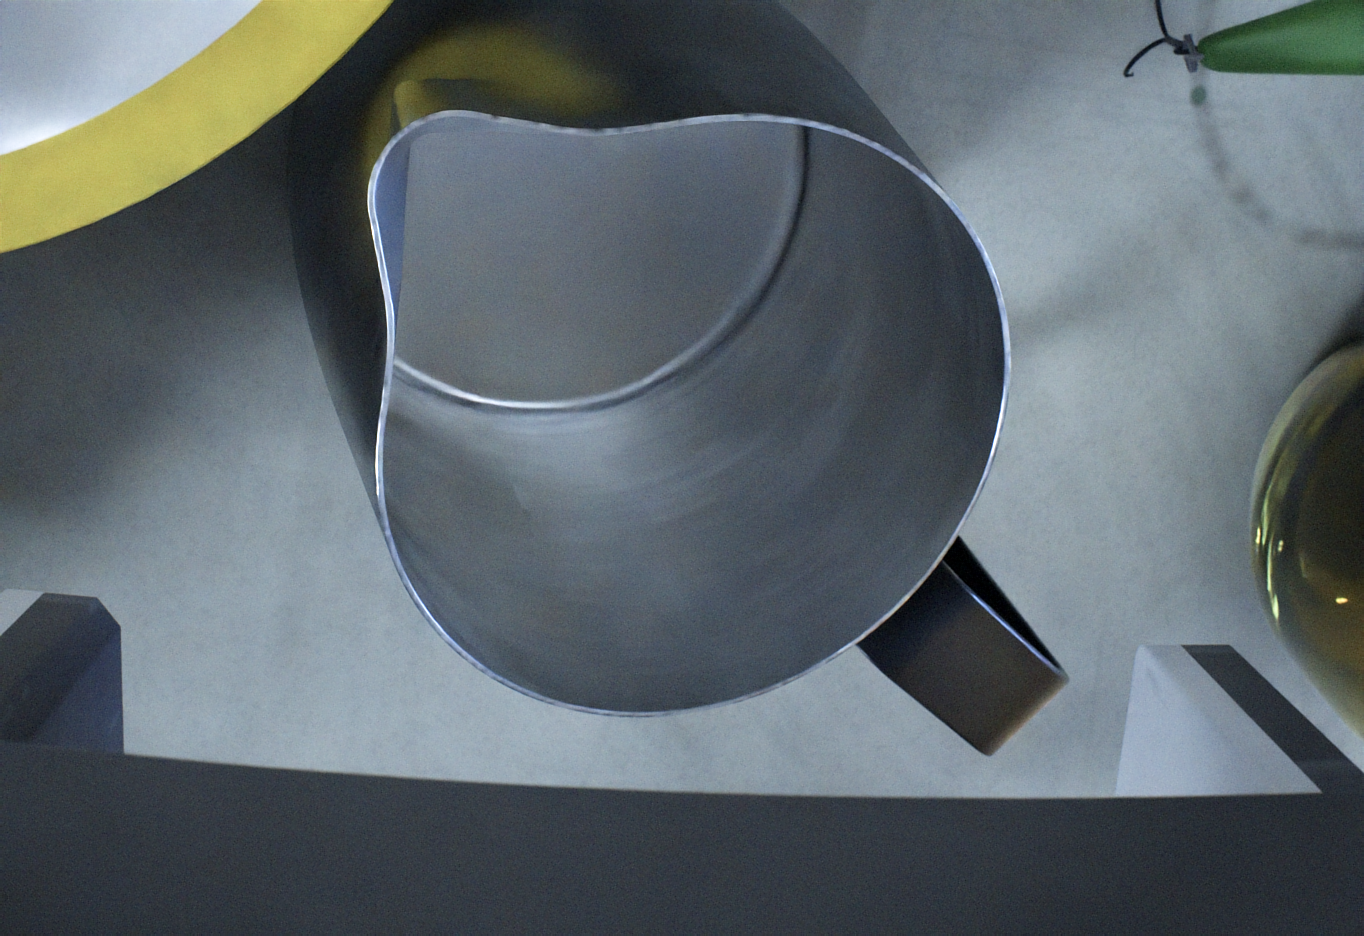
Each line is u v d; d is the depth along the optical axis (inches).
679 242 14.37
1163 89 14.75
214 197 13.81
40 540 14.18
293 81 11.74
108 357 13.95
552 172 14.10
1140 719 5.89
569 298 14.33
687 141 14.20
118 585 14.35
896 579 10.64
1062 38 14.52
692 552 12.20
